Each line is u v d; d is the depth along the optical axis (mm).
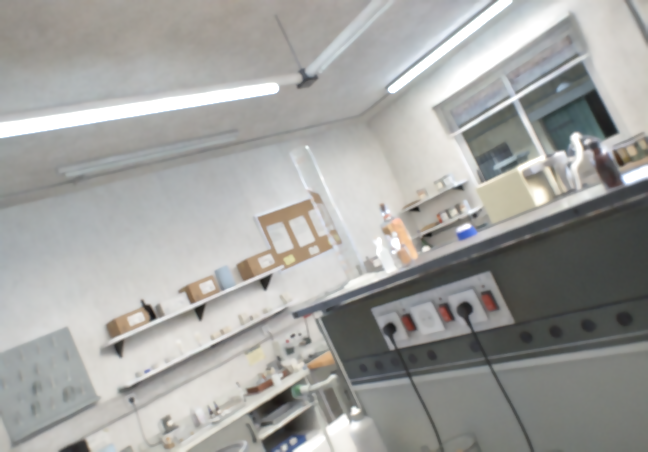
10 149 3220
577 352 1162
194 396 4430
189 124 4141
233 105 4172
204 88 2601
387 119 6518
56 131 3263
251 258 4871
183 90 2530
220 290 4874
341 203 6059
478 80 5521
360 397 1775
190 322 4618
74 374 3969
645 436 1110
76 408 3814
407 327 1495
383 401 1695
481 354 1355
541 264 1166
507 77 5372
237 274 5025
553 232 1194
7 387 3711
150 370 4122
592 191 1124
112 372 4140
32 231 4151
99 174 4310
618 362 1107
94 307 4222
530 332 1234
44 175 3829
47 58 2516
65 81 2774
